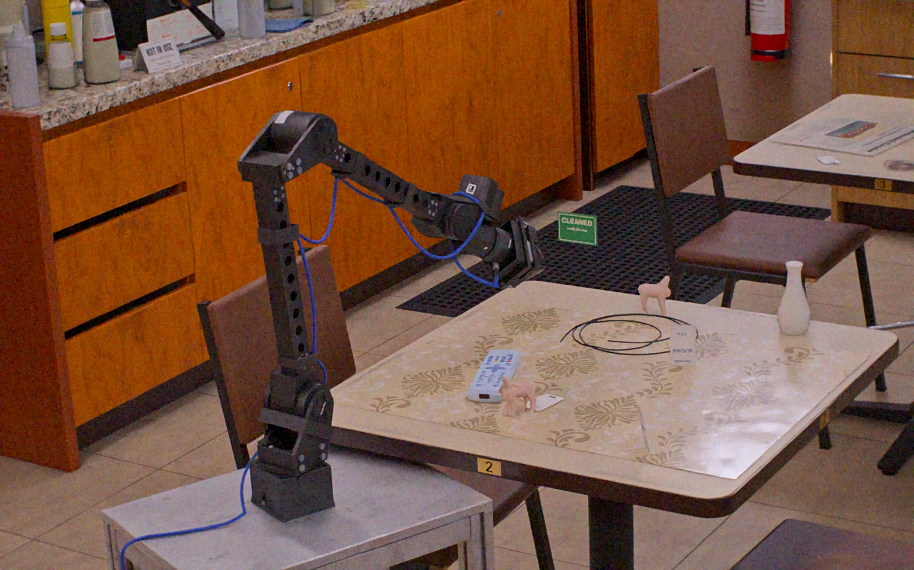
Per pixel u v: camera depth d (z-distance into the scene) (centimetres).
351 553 271.4
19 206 460.5
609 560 323.9
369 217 579.2
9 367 479.5
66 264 469.3
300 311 277.2
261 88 526.4
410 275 615.8
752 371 314.3
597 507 321.8
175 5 516.8
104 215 519.0
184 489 292.4
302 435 277.8
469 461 289.4
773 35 683.4
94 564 428.7
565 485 281.2
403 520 278.3
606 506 320.9
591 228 347.4
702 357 321.7
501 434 294.8
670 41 724.1
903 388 503.4
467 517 282.3
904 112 478.8
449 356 328.5
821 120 472.0
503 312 348.7
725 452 283.6
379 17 569.0
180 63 498.9
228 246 523.1
